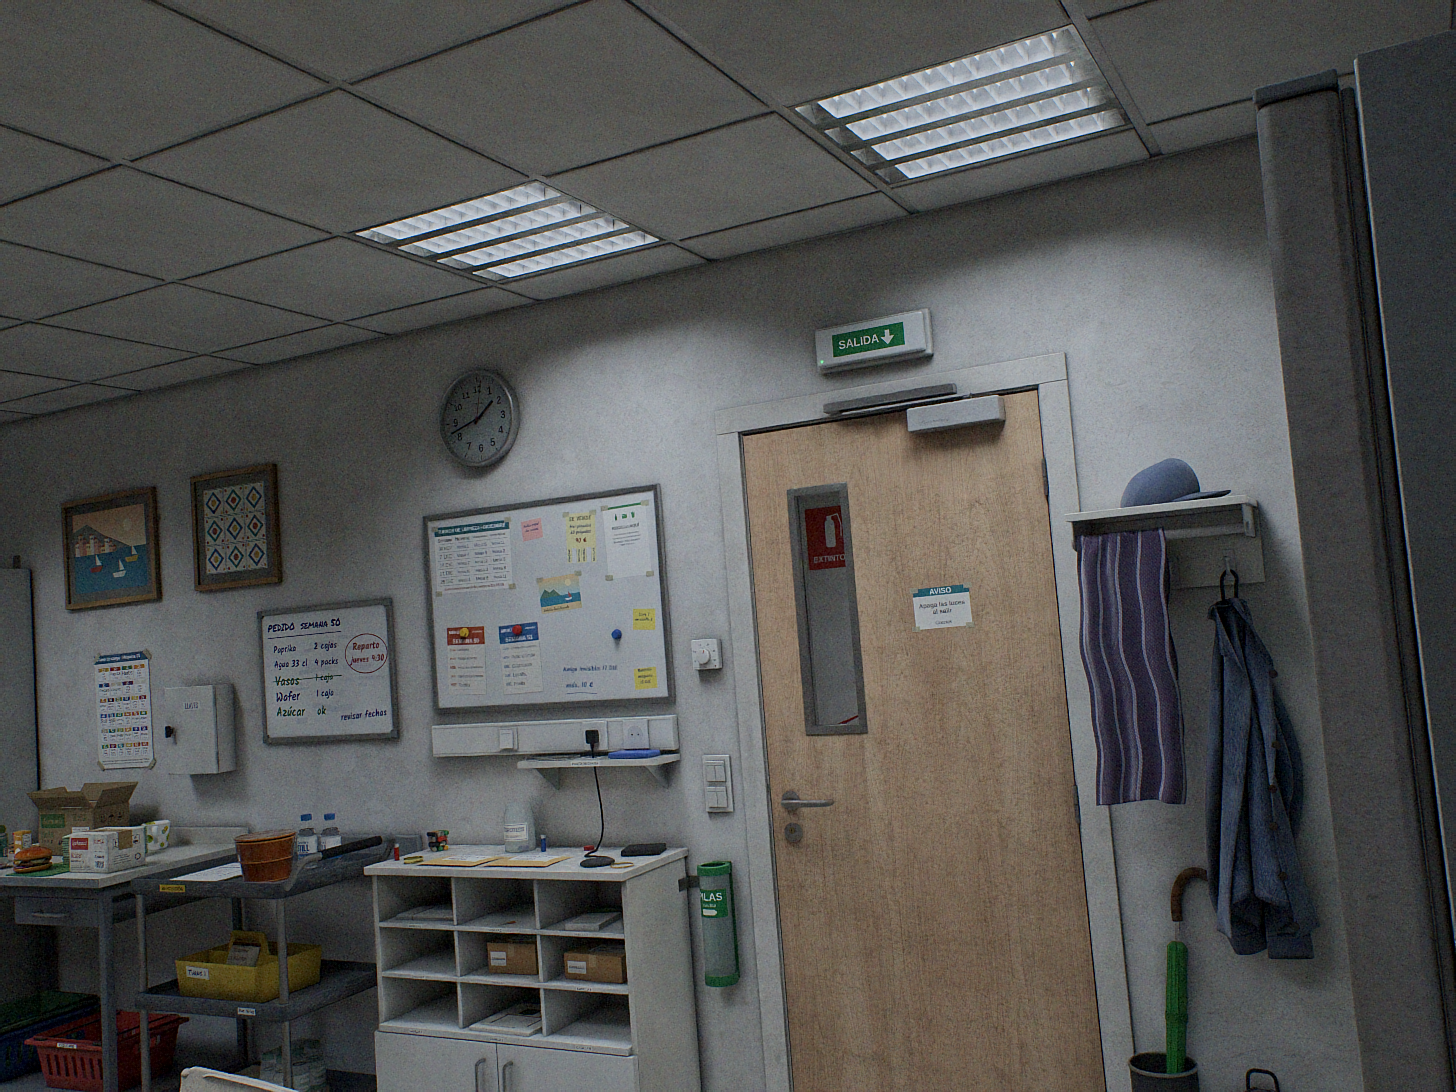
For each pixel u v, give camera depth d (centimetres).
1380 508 83.6
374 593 416.8
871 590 334.9
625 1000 364.6
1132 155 299.8
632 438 371.2
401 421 413.1
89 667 482.5
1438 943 82.1
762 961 345.9
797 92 249.6
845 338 334.5
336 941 420.5
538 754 384.2
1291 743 284.1
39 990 485.5
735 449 353.7
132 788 451.2
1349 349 84.3
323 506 428.4
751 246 347.0
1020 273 318.3
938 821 324.8
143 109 236.3
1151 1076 282.5
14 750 485.6
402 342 413.7
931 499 327.8
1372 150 84.0
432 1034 357.0
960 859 321.9
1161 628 280.8
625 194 299.0
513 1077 343.4
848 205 319.2
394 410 414.7
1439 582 81.6
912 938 327.3
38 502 499.1
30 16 201.1
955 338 325.8
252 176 271.7
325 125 248.6
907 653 329.8
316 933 424.8
